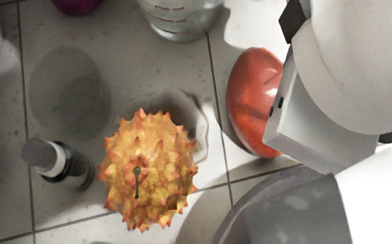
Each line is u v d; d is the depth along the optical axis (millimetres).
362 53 179
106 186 411
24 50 528
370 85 198
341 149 285
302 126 283
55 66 527
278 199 147
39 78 523
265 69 492
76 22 539
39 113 516
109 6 545
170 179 400
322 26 207
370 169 148
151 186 391
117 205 406
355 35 173
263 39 551
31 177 503
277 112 306
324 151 283
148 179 389
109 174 391
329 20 201
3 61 524
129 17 544
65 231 495
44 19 537
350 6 168
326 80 223
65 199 501
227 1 557
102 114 521
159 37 542
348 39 190
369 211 131
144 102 527
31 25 534
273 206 143
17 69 523
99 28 539
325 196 139
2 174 501
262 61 497
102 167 428
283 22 251
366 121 228
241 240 135
